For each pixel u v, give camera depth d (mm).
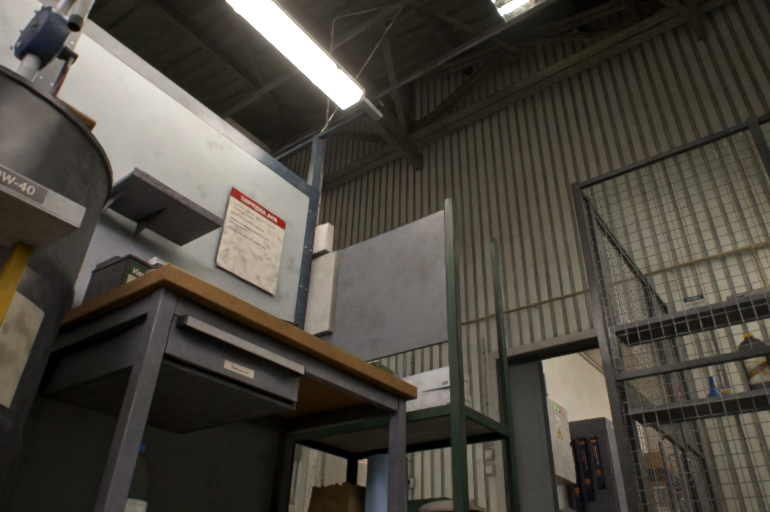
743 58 4788
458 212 5963
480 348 5088
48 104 1102
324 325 2358
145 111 2091
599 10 5642
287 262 2466
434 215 2301
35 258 1020
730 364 3831
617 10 5603
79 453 1560
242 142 2461
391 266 2321
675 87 5044
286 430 2091
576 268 4845
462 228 5843
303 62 2420
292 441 2094
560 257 4986
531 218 5361
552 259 5026
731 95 4688
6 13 1769
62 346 1455
